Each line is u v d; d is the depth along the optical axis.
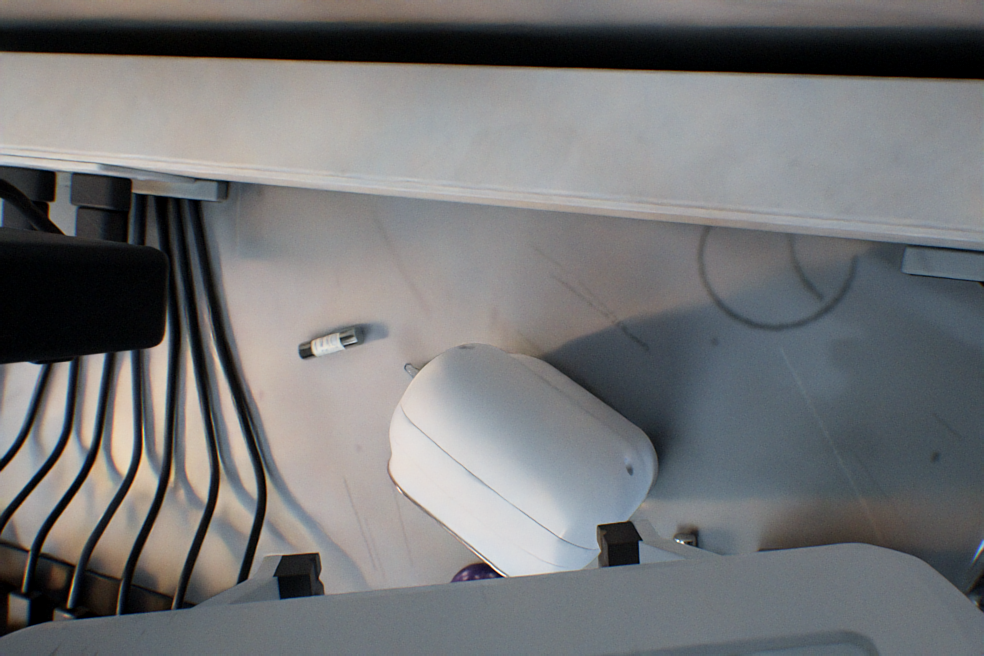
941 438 0.355
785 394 0.378
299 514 0.480
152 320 0.192
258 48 0.445
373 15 0.349
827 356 0.370
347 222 0.455
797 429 0.377
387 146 0.342
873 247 0.360
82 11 0.401
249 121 0.366
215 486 0.490
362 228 0.452
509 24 0.339
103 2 0.378
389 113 0.341
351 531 0.468
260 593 0.211
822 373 0.371
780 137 0.286
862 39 0.306
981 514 0.352
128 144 0.392
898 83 0.272
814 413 0.374
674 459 0.398
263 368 0.482
